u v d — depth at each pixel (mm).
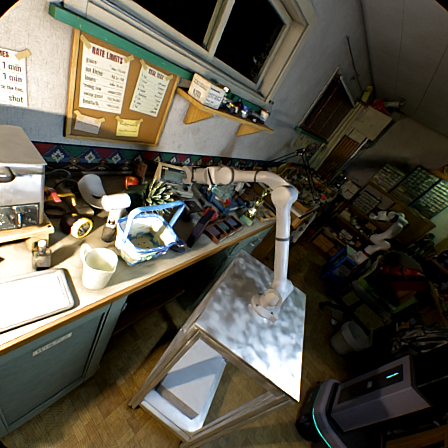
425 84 1966
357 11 1483
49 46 611
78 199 800
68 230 689
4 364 519
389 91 2683
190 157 1365
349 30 1579
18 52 576
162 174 1136
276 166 2500
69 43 635
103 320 720
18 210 492
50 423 972
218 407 1324
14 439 881
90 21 613
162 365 831
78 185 783
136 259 697
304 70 1545
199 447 1151
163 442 1100
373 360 2020
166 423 1052
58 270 600
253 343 699
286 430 1411
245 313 774
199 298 1606
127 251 686
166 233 815
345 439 1297
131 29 702
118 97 818
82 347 775
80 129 804
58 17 553
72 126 782
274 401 668
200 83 897
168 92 944
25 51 583
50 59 632
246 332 717
